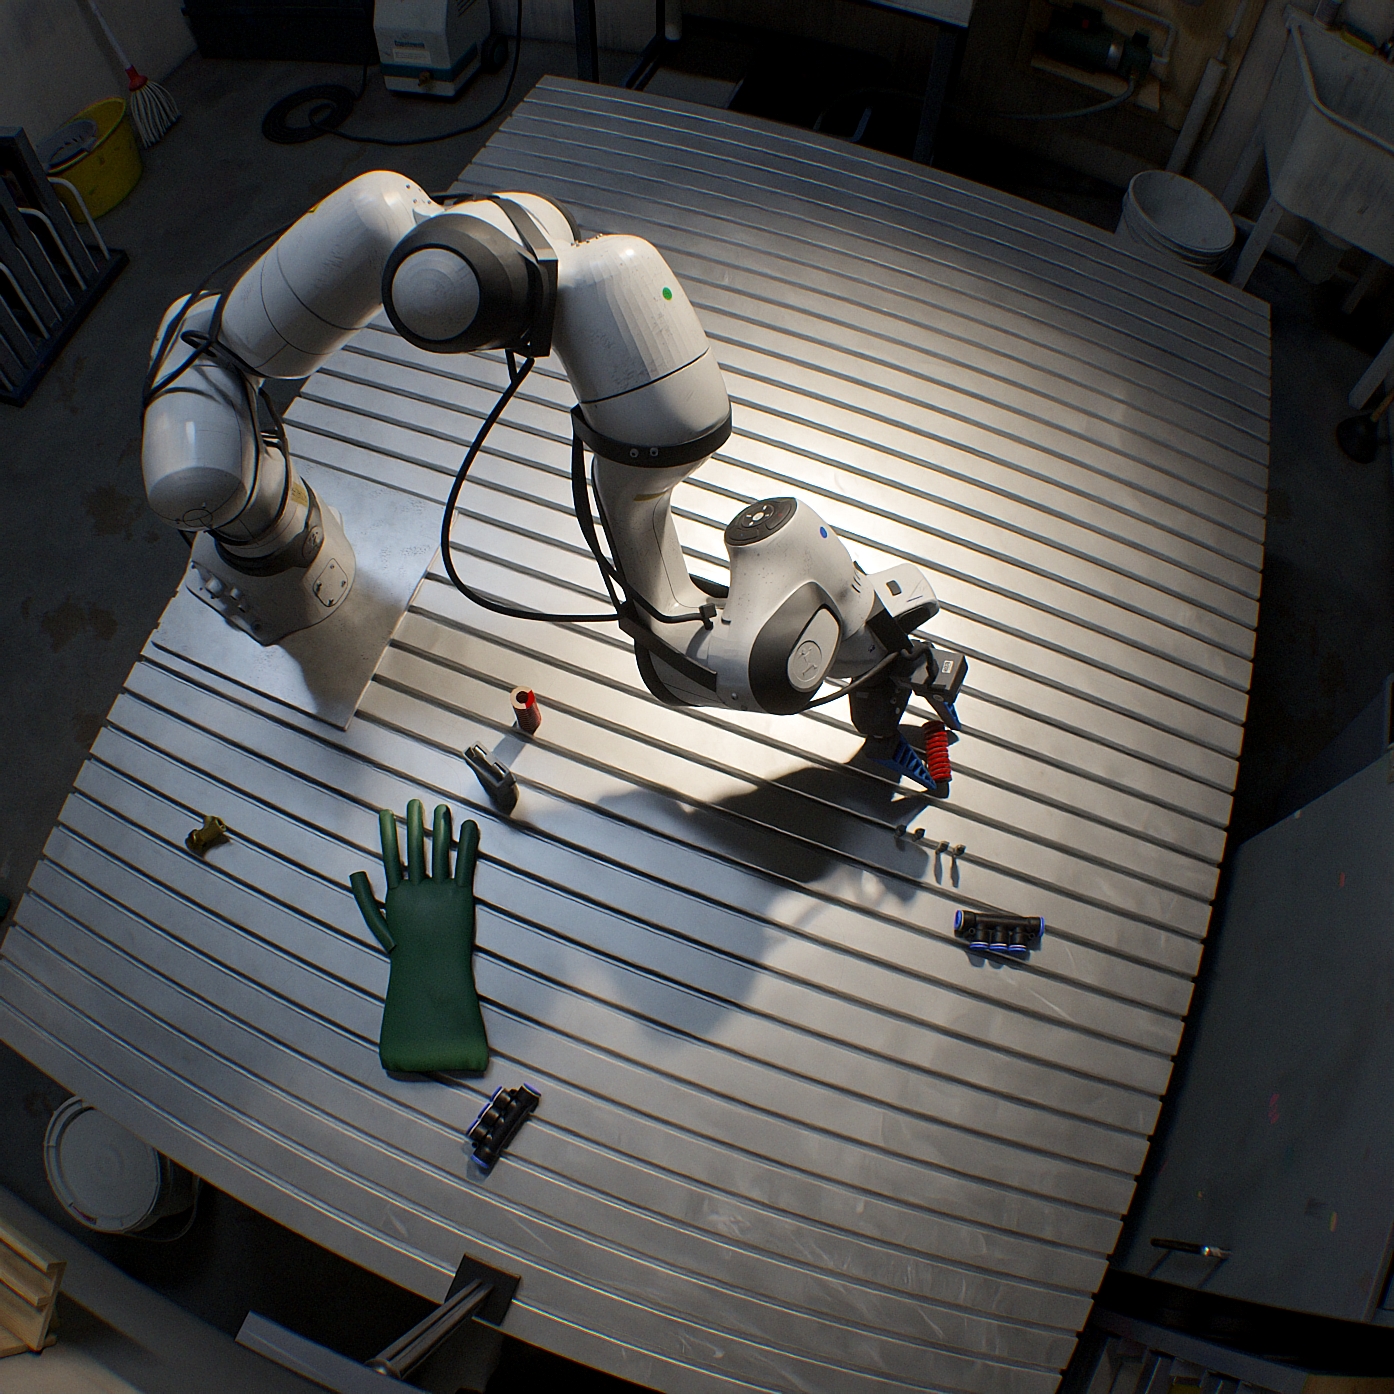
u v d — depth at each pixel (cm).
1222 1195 98.0
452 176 266.8
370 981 102.7
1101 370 135.1
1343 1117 80.8
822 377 132.2
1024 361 134.5
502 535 122.9
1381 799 96.4
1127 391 132.8
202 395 83.5
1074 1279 89.7
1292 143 183.9
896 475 126.4
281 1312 158.2
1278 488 228.4
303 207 263.8
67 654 209.8
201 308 82.9
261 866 107.2
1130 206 220.4
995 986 102.6
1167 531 125.1
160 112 273.9
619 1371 87.1
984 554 122.3
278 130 280.1
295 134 276.9
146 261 258.3
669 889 108.1
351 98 283.5
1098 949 105.0
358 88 287.3
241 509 87.9
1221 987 122.6
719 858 109.4
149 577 217.2
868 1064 99.7
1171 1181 112.5
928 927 105.2
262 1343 50.2
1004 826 110.1
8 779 198.1
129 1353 123.8
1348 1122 79.5
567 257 73.0
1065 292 139.9
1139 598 120.1
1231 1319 144.1
